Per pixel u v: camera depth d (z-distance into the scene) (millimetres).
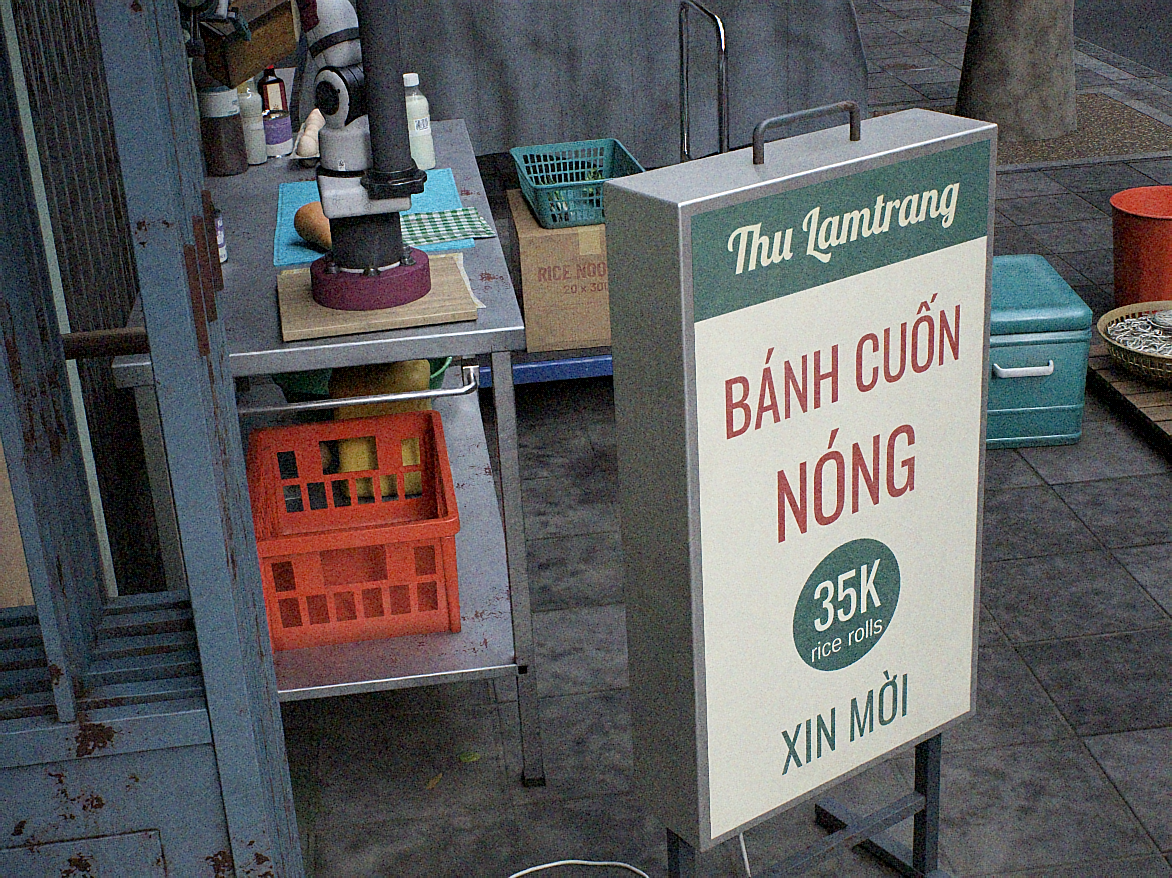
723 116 3775
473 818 2597
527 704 2609
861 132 1932
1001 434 3725
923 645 2128
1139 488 3526
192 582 1195
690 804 1990
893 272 1904
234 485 1286
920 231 1910
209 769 1261
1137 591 3130
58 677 1214
